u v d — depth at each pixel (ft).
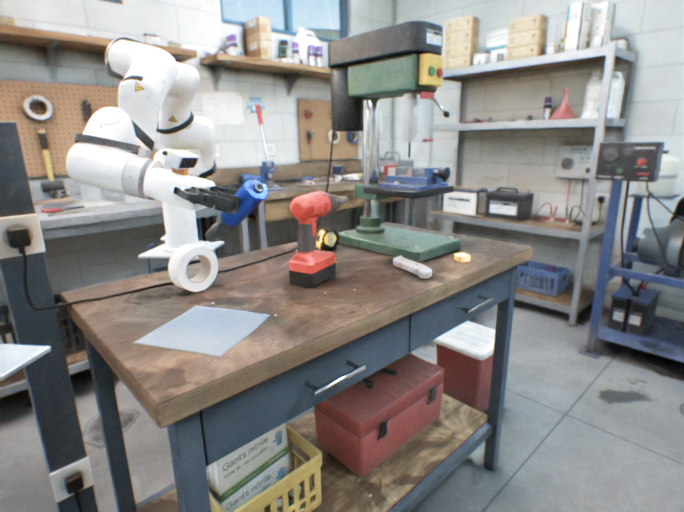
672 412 6.183
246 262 4.052
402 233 4.653
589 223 8.445
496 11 10.367
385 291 3.225
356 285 3.368
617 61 8.776
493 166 11.191
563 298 9.522
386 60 3.949
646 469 5.140
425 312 3.433
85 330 2.797
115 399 3.598
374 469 4.344
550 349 8.062
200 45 8.818
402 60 3.818
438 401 5.020
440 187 4.151
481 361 5.703
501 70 10.018
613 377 7.099
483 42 10.748
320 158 11.494
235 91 9.536
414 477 4.233
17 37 6.381
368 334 2.976
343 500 3.977
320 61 10.164
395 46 3.785
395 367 5.018
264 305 2.990
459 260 3.942
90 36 6.852
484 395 6.038
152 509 3.913
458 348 5.849
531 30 8.690
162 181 2.373
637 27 8.440
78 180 2.449
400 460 4.459
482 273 3.781
